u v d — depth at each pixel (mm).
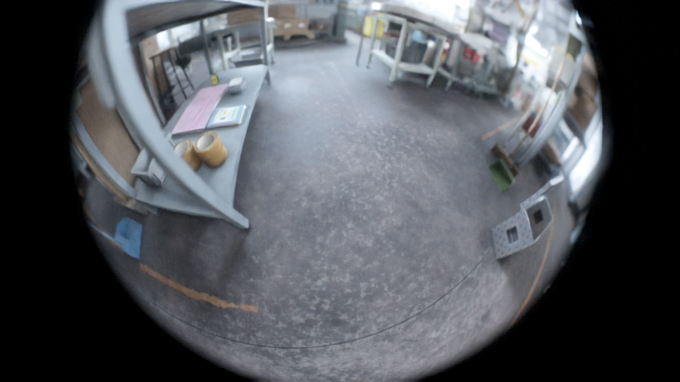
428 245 451
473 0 1241
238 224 395
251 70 1150
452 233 474
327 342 136
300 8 3610
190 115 618
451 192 654
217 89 846
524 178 650
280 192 619
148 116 113
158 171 308
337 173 730
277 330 154
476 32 1690
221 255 341
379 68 2035
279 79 1473
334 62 2015
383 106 1243
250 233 452
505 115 1708
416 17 987
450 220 529
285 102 1156
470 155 880
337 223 542
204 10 533
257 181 640
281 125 953
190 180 213
